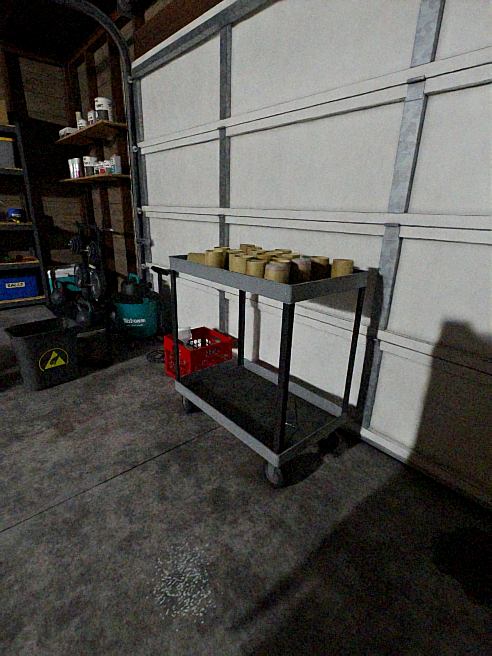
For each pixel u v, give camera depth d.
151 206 2.834
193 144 2.281
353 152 1.457
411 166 1.267
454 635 0.931
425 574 1.087
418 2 1.175
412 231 1.310
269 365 2.153
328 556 1.134
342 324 1.639
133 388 2.140
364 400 1.631
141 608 0.972
